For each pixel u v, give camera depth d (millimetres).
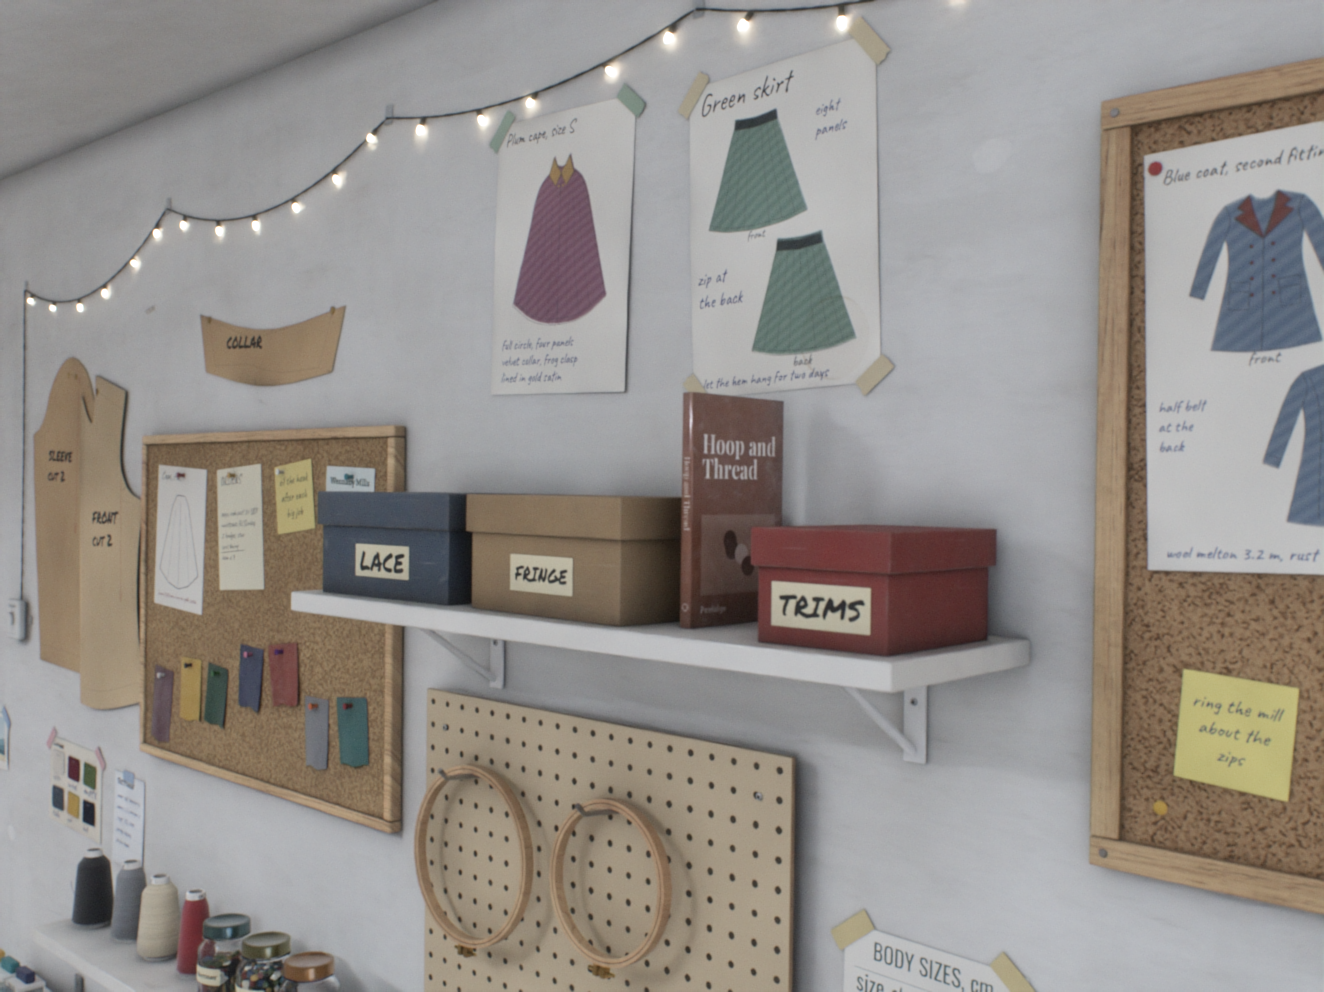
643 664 1250
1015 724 982
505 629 1085
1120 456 910
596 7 1298
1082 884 945
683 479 1015
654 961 1206
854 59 1083
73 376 2154
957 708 1016
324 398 1633
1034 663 972
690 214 1207
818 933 1107
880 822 1065
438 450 1473
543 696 1349
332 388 1621
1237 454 858
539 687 1353
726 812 1147
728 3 1179
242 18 1538
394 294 1532
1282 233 841
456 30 1453
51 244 2221
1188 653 883
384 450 1521
